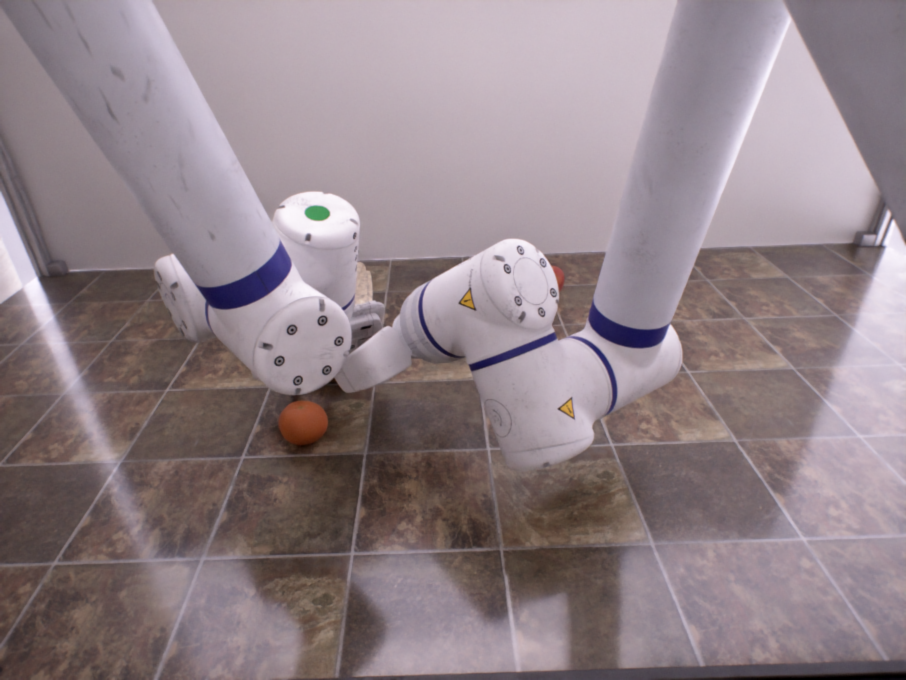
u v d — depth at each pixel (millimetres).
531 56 1119
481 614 568
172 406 877
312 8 1073
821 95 1162
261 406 869
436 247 1320
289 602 586
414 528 662
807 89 1156
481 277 582
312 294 533
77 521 688
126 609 586
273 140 1194
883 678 479
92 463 774
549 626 555
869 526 642
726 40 439
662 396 856
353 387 712
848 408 818
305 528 667
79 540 664
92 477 751
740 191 1261
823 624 547
